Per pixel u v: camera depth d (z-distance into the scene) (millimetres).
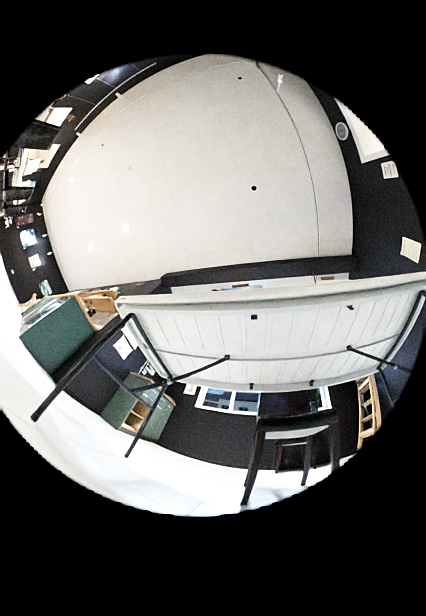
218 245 2380
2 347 218
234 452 1045
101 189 2497
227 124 1319
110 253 3280
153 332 742
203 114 1291
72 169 2393
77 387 971
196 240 2461
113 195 2495
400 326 217
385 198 486
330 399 1165
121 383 517
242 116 1165
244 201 1912
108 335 518
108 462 199
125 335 1838
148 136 1692
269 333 505
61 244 4073
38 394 284
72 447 147
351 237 1448
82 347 1308
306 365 526
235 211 2031
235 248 2310
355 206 1137
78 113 968
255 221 2002
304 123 865
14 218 2373
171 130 1567
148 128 1595
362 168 635
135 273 3285
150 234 2682
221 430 1433
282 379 623
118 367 1599
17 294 2866
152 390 1588
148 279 3231
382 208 600
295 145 1170
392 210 443
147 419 590
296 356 537
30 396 202
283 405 683
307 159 1205
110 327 1644
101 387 1260
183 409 1901
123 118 1484
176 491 155
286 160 1365
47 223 3961
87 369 1170
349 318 356
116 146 1890
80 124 1374
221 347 622
